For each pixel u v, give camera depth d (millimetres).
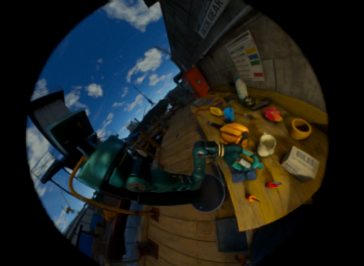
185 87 6098
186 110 3906
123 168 151
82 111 89
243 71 288
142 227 661
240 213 105
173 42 632
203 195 645
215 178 703
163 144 2952
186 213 720
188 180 325
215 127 484
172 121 4276
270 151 115
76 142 86
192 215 653
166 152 2362
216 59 430
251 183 149
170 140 2752
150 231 632
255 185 133
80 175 61
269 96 193
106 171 108
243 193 148
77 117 77
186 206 814
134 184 154
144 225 717
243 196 141
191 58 794
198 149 236
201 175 304
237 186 182
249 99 317
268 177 110
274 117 148
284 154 89
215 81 817
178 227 574
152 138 5482
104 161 112
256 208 79
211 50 363
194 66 871
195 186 317
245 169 166
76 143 86
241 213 102
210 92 936
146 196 278
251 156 170
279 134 131
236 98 492
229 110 379
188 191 567
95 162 102
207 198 590
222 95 651
